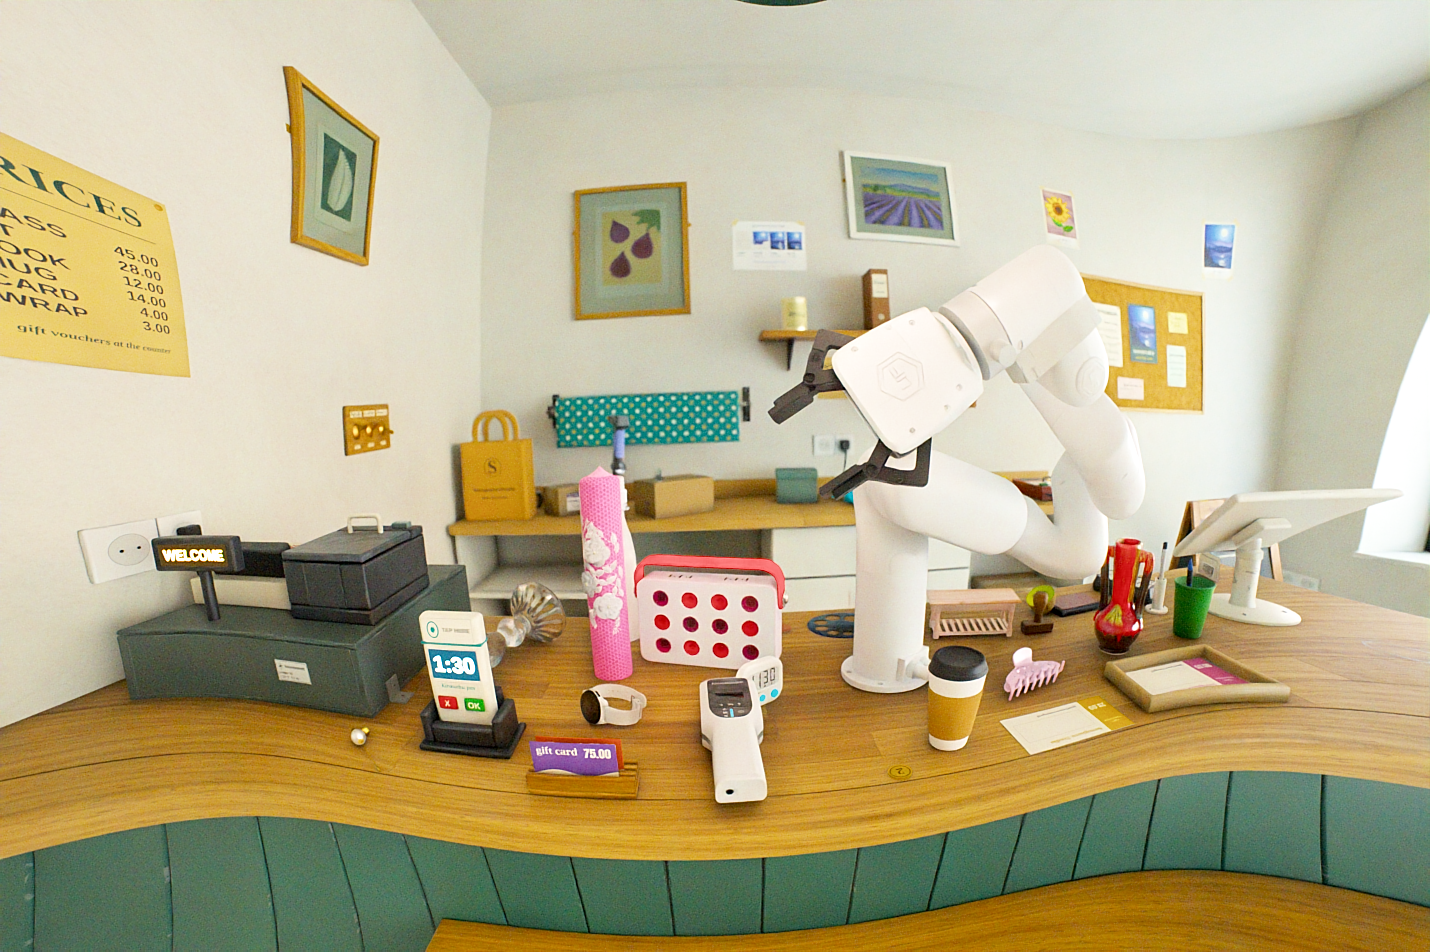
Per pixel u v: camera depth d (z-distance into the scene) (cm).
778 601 82.9
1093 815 54.2
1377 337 223.7
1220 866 56.1
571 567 249.0
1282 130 233.9
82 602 67.2
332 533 81.9
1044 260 44.8
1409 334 217.0
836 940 52.5
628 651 83.1
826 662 86.1
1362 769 50.7
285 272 106.6
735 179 235.7
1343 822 55.0
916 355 47.9
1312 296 242.1
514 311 241.3
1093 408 59.0
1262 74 196.3
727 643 84.7
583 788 54.2
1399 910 55.0
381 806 48.7
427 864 53.1
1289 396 251.4
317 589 69.7
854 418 250.3
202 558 65.0
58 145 69.5
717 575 87.6
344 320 135.1
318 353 123.9
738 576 86.8
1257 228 239.9
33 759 55.6
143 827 52.0
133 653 63.9
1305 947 50.0
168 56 82.2
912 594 74.6
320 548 71.8
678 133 232.1
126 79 76.9
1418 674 63.9
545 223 236.4
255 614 70.5
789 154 234.4
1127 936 48.7
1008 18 160.7
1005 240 240.5
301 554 69.0
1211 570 100.3
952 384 47.0
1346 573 233.0
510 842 49.2
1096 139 232.7
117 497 70.7
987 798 49.7
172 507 78.5
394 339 165.7
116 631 70.3
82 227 69.6
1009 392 250.0
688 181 235.4
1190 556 230.2
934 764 57.0
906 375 47.9
